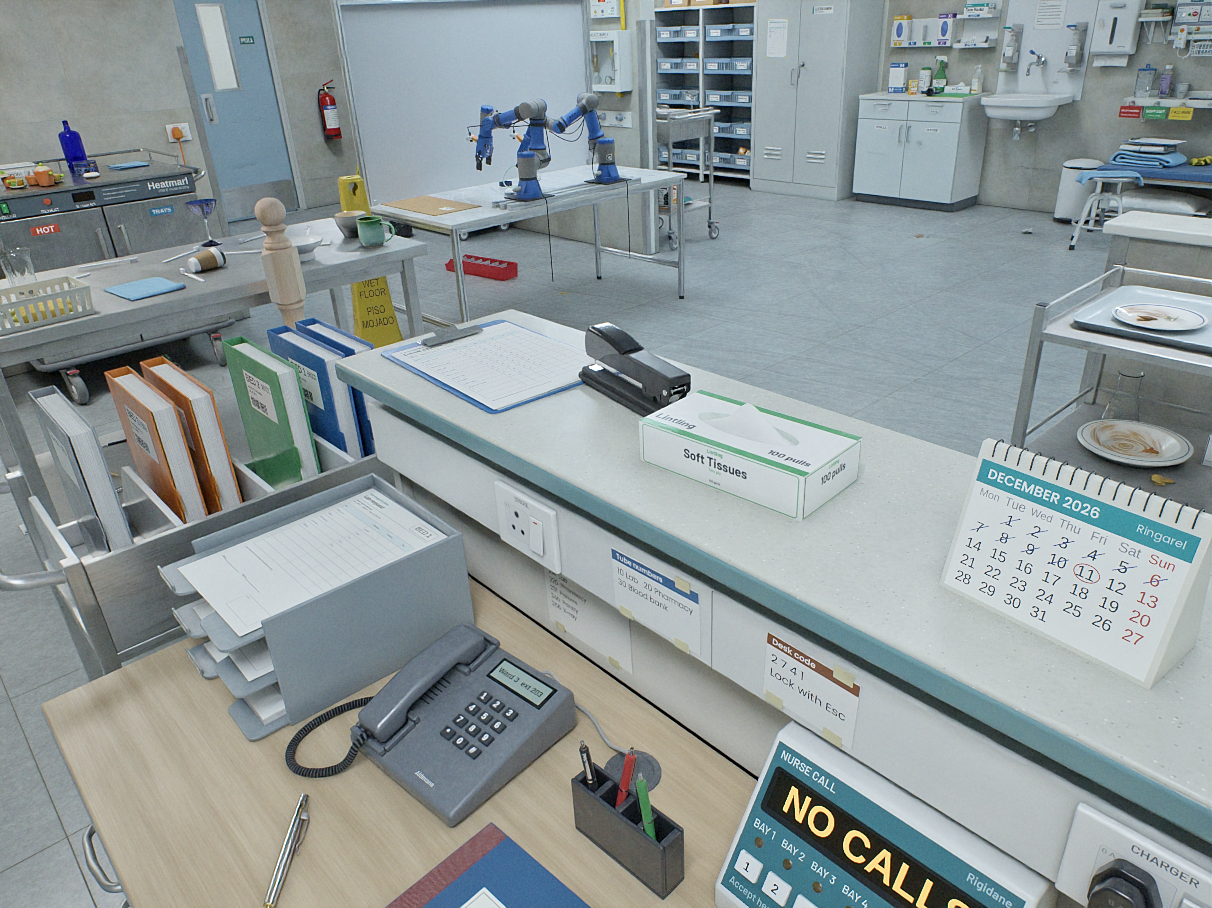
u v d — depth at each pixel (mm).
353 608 1101
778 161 7868
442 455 1192
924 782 725
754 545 801
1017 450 678
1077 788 619
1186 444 2011
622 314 4965
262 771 1031
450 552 1178
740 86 8478
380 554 1175
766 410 949
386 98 4329
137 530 1624
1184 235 2080
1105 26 5973
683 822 938
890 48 7261
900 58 7226
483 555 1321
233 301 2685
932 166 6862
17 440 2397
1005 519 684
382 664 1160
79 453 1295
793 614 741
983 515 698
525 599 1267
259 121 7892
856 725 763
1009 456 679
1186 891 571
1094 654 638
